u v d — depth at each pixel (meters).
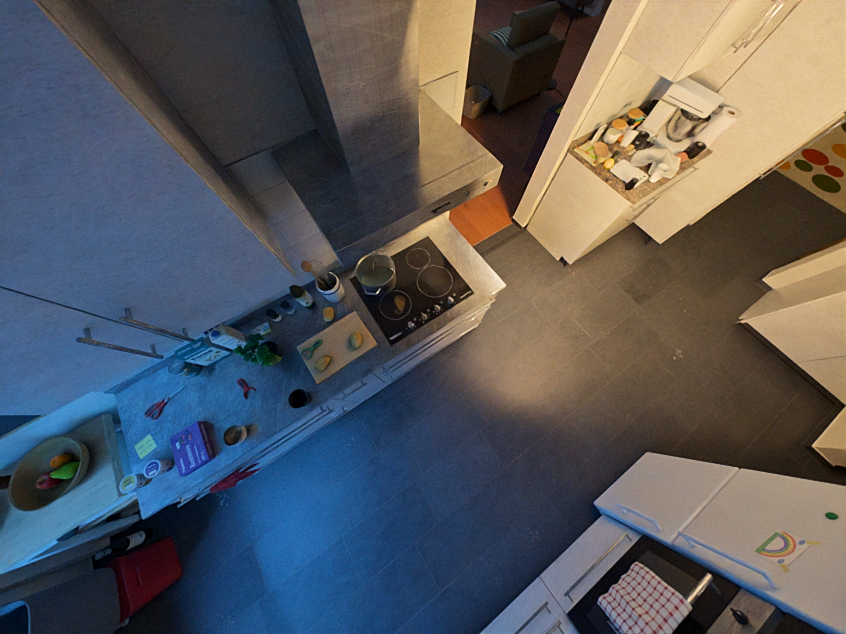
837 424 1.986
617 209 1.877
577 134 1.850
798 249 2.670
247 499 1.893
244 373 1.336
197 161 0.549
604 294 2.489
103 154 0.411
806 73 1.476
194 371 1.301
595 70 1.518
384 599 1.692
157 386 1.314
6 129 0.344
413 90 0.706
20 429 1.166
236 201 0.688
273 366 1.349
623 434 2.044
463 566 1.752
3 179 0.375
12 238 0.428
